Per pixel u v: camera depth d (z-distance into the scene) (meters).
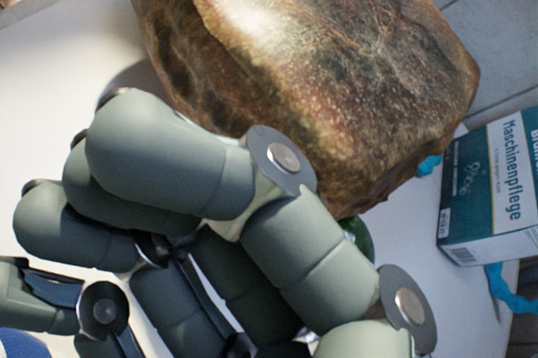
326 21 0.117
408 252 0.256
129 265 0.068
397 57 0.124
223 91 0.108
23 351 0.100
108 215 0.055
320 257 0.052
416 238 0.267
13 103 0.127
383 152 0.106
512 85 0.390
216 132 0.119
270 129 0.062
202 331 0.070
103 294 0.068
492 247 0.249
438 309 0.261
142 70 0.170
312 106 0.101
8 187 0.119
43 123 0.134
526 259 0.471
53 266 0.122
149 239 0.070
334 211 0.110
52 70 0.141
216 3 0.106
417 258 0.261
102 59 0.158
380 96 0.113
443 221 0.288
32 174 0.126
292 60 0.103
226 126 0.114
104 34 0.162
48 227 0.055
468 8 0.365
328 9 0.120
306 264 0.052
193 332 0.069
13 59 0.131
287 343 0.064
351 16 0.123
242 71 0.103
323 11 0.119
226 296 0.068
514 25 0.343
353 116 0.105
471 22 0.374
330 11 0.120
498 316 0.331
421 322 0.051
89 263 0.063
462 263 0.286
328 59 0.109
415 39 0.135
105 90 0.155
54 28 0.146
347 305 0.050
